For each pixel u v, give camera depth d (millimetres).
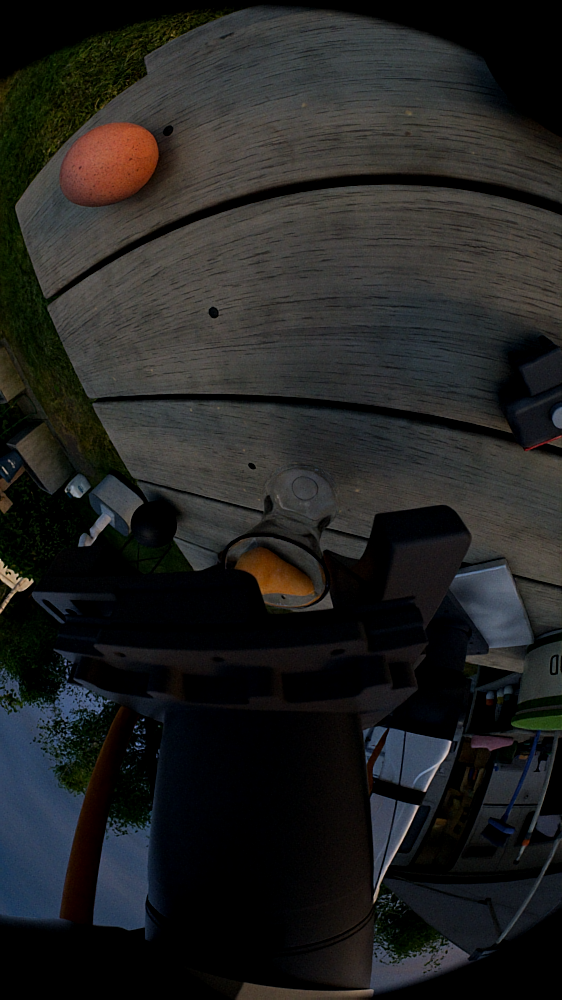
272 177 88
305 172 81
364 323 137
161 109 52
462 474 174
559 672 180
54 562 64
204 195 105
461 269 89
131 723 68
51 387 1765
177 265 150
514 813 1208
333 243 109
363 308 131
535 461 135
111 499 2111
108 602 59
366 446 199
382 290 118
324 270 123
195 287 160
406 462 192
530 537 172
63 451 2564
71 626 55
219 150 79
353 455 211
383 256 104
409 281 108
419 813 1697
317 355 166
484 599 236
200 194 105
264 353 181
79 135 62
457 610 255
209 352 199
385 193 77
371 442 195
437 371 136
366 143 57
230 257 136
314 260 121
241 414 232
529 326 88
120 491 2171
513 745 879
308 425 210
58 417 2038
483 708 1224
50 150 352
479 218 64
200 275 152
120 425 328
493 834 412
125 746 60
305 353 168
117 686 50
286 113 52
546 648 218
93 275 175
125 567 73
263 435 239
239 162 84
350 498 245
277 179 89
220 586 52
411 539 51
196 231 127
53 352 1436
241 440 255
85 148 50
